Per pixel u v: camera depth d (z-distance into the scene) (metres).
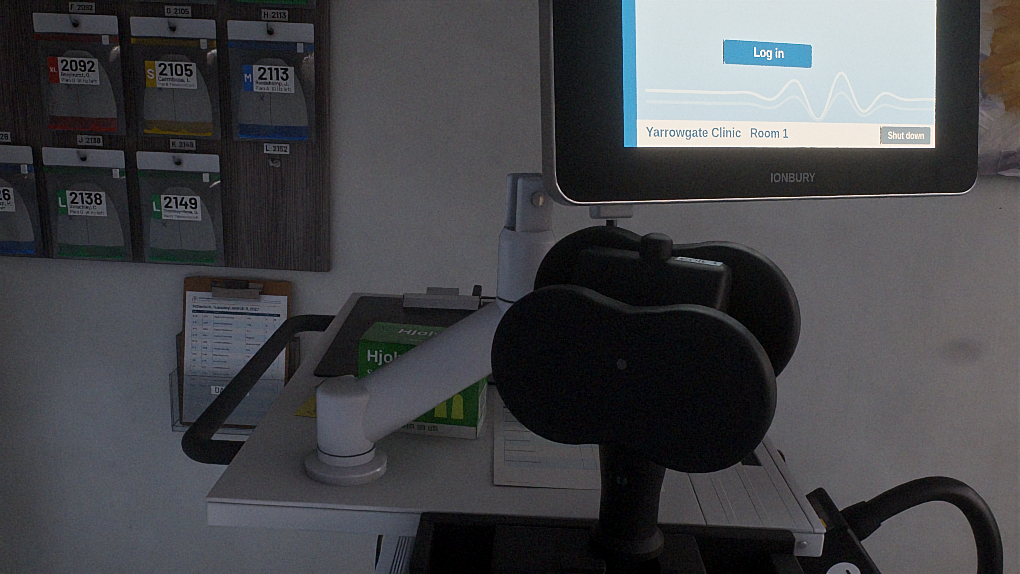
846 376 1.999
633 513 0.646
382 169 1.909
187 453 0.820
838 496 2.070
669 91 0.683
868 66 0.758
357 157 1.904
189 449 0.817
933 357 1.984
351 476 0.740
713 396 0.576
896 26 0.767
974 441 2.030
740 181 0.715
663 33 0.677
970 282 1.941
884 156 0.773
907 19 0.772
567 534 0.682
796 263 1.939
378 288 1.972
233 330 1.966
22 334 2.016
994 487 2.056
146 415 2.057
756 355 0.560
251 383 0.983
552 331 0.616
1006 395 2.002
